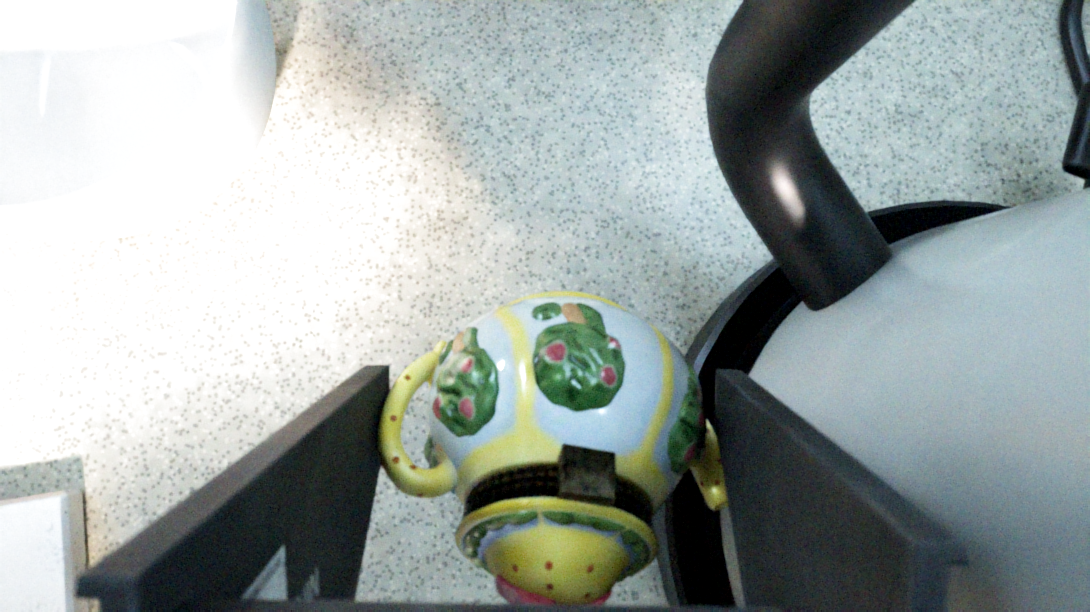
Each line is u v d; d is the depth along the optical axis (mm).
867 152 236
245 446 212
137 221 178
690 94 237
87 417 212
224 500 66
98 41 222
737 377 124
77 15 218
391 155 229
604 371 110
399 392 125
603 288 225
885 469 117
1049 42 246
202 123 165
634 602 209
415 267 223
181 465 210
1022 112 241
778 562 94
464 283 223
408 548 209
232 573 68
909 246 165
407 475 116
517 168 230
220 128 172
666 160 233
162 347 216
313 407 101
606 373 110
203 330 217
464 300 222
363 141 230
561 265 225
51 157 213
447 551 209
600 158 232
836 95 239
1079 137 196
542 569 107
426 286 222
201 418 213
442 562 209
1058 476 85
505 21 239
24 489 207
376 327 220
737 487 115
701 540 197
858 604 69
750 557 107
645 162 232
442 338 220
